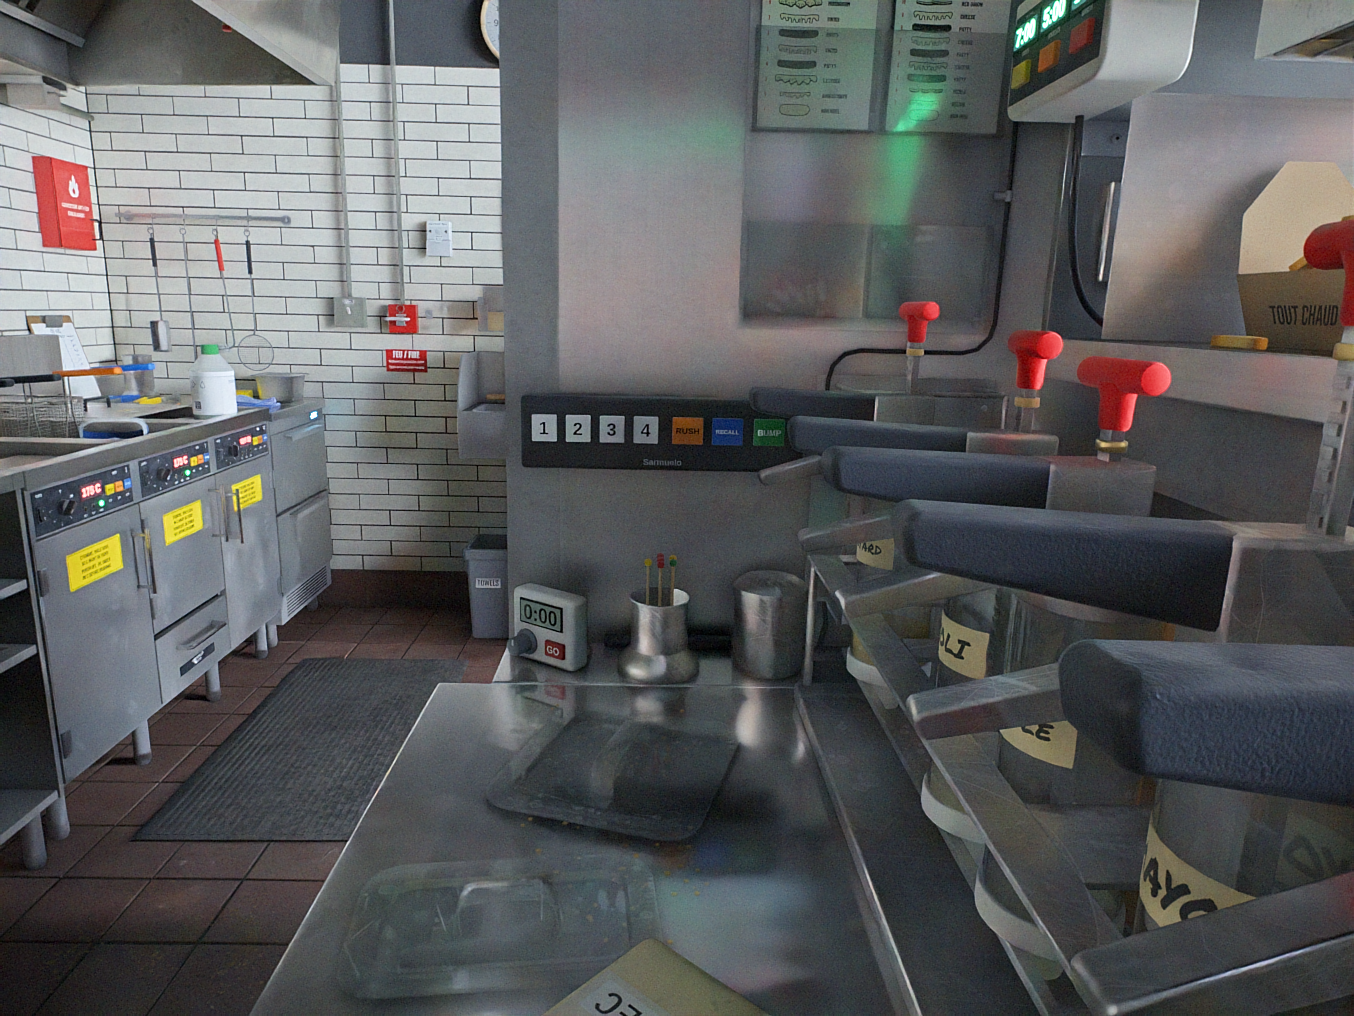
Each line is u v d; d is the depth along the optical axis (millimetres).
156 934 1760
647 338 867
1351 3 566
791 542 917
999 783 405
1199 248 675
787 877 553
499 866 557
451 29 3209
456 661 3129
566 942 491
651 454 857
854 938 500
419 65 3234
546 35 804
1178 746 145
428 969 469
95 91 3234
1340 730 147
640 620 839
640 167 831
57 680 1946
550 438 848
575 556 916
